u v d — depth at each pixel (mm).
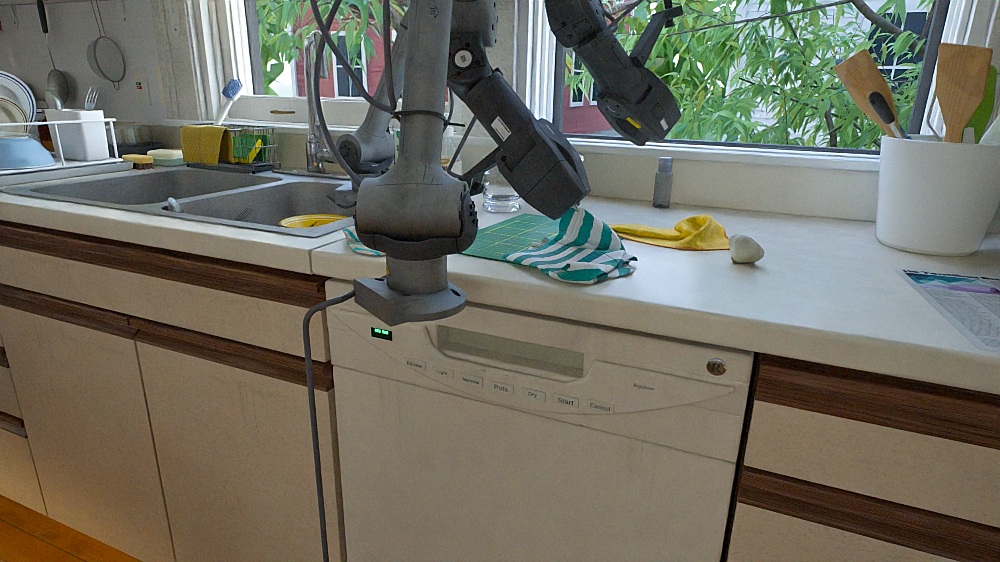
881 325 633
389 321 600
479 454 876
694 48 2775
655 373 717
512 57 1333
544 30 1390
